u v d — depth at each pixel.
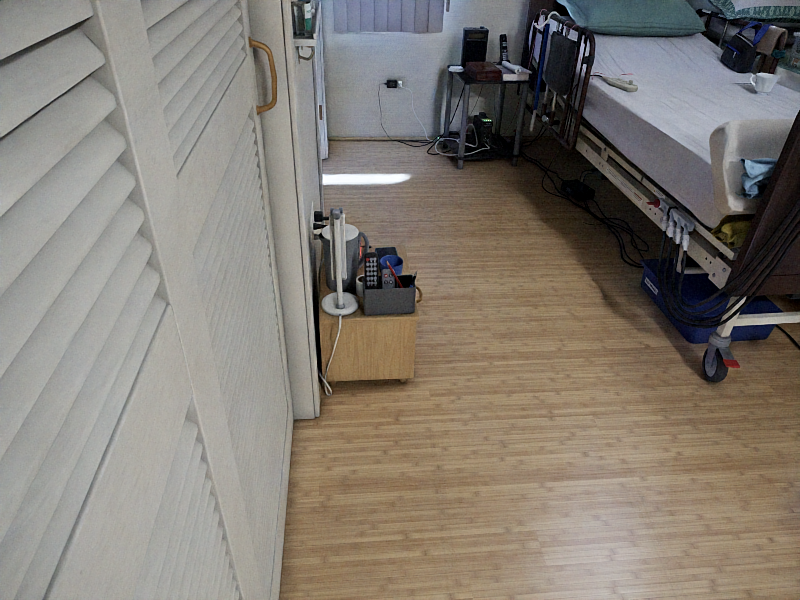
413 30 3.404
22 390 0.237
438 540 1.445
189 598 0.467
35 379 0.244
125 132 0.349
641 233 2.842
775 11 3.018
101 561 0.293
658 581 1.372
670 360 2.047
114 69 0.329
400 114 3.768
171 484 0.437
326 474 1.601
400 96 3.702
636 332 2.177
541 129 3.854
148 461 0.365
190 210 0.653
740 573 1.395
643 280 2.406
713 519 1.516
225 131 0.861
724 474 1.639
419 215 2.937
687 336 2.128
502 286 2.413
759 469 1.657
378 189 3.187
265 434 1.194
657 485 1.601
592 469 1.640
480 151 3.510
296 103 1.238
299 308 1.525
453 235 2.771
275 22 1.130
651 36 3.097
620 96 2.432
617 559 1.416
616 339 2.138
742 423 1.804
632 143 2.291
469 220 2.906
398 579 1.359
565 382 1.937
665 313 2.262
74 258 0.281
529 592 1.342
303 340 1.588
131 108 0.353
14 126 0.233
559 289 2.406
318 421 1.762
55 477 0.261
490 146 3.587
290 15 1.153
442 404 1.836
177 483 0.442
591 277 2.491
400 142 3.817
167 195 0.419
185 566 0.462
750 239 1.688
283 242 1.409
